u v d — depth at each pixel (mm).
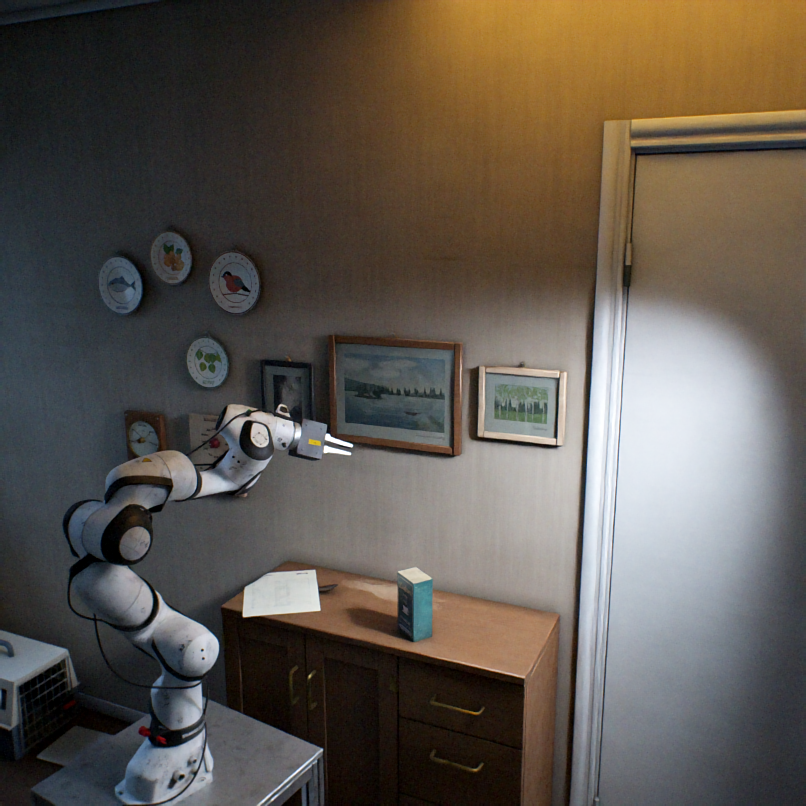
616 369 1991
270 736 1964
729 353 1887
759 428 1892
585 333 2017
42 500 2987
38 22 2546
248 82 2274
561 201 1977
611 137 1881
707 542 1996
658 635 2097
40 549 3047
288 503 2513
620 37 1847
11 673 2814
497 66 1976
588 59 1885
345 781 2193
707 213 1846
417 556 2354
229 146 2343
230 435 1866
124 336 2658
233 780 1806
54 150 2624
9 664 2873
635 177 1896
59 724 2968
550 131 1954
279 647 2196
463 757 2008
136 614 1631
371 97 2129
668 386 1960
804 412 1845
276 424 1937
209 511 2656
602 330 1980
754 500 1929
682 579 2041
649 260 1920
